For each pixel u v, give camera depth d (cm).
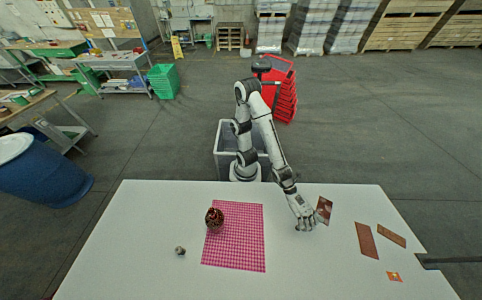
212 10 555.0
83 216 152.1
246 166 94.9
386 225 77.4
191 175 183.5
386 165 188.9
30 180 125.2
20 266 125.1
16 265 125.6
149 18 543.2
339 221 79.0
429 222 143.0
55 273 121.6
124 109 288.2
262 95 225.0
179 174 184.8
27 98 166.6
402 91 318.5
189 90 337.9
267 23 458.1
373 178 176.5
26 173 121.7
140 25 493.3
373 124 244.8
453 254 125.8
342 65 428.1
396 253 69.2
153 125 252.6
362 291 60.8
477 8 435.8
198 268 66.7
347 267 66.1
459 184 169.4
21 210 157.4
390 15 482.4
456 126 238.0
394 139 220.3
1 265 125.8
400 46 486.1
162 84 283.9
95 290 62.4
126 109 288.1
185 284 63.2
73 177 154.5
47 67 349.1
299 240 73.4
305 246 71.7
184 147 216.2
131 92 300.6
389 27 450.1
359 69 405.7
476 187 166.6
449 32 480.8
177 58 496.5
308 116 262.8
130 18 253.8
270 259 68.5
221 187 93.7
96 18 255.3
